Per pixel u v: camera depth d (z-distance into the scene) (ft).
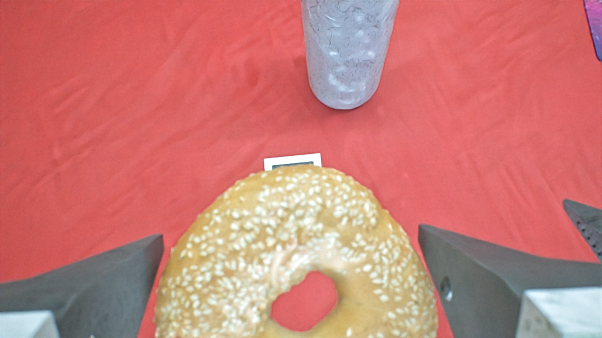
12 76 1.488
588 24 1.424
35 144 1.413
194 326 0.372
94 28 1.523
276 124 1.387
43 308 0.252
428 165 1.323
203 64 1.461
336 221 0.395
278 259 0.386
